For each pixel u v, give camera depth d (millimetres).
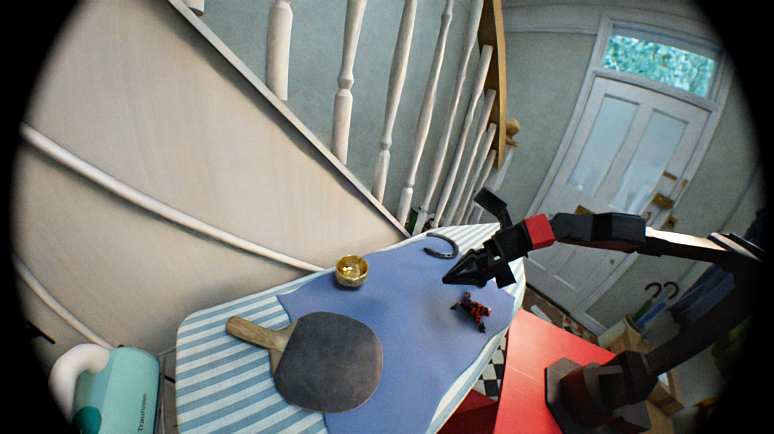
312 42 740
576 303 1290
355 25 213
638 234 129
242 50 579
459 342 293
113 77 74
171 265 201
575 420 191
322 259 418
